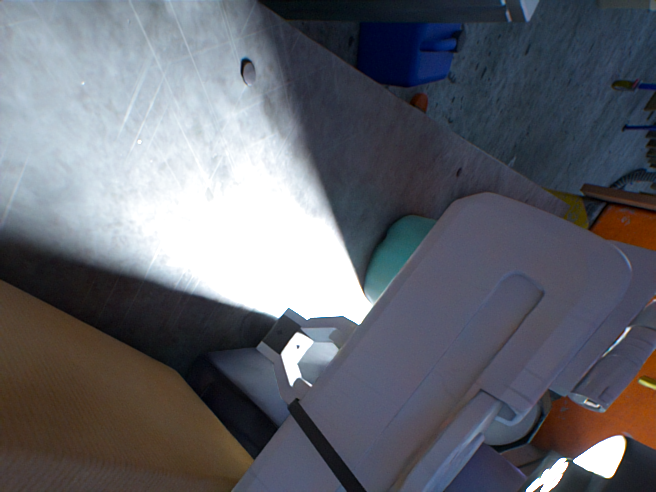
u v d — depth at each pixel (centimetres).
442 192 43.9
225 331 31.6
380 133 31.0
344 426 14.1
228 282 28.7
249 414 27.4
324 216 32.0
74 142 17.4
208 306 28.7
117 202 20.0
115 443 12.3
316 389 15.1
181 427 18.6
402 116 31.7
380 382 13.9
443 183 42.8
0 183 16.5
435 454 11.1
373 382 14.1
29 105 15.8
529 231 13.0
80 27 15.6
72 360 15.6
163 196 21.5
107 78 17.0
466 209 14.3
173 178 21.3
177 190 21.9
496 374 12.2
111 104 17.6
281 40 21.3
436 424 12.8
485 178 49.7
